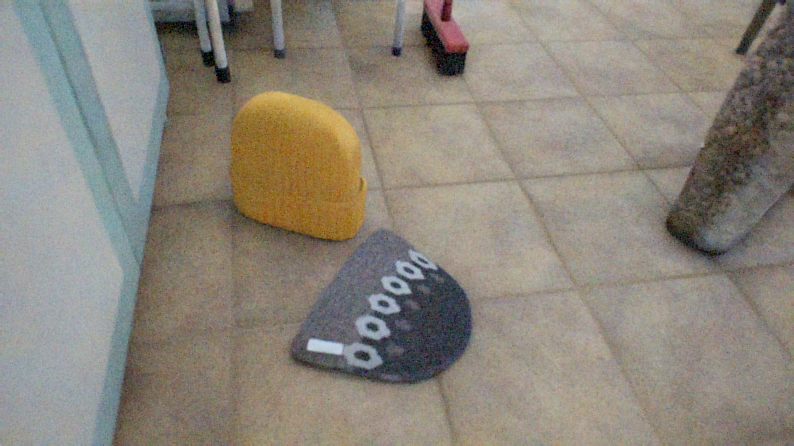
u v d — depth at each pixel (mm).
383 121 1130
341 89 1204
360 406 684
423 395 701
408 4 1545
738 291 874
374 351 713
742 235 947
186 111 1097
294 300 790
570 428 687
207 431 648
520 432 678
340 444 649
